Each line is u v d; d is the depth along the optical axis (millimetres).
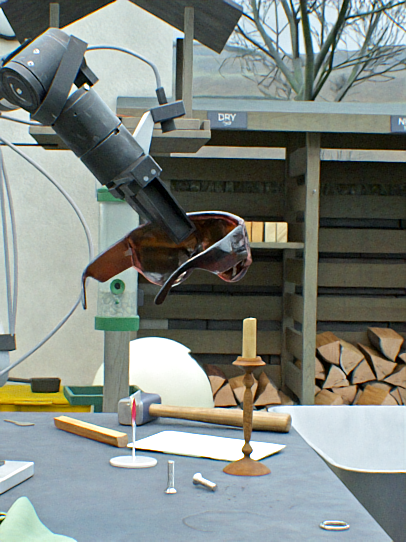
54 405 4465
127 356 2312
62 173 4845
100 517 1239
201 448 1609
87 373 4882
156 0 2390
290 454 1610
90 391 3085
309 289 4312
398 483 2186
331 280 4903
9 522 1114
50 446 1636
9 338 1381
